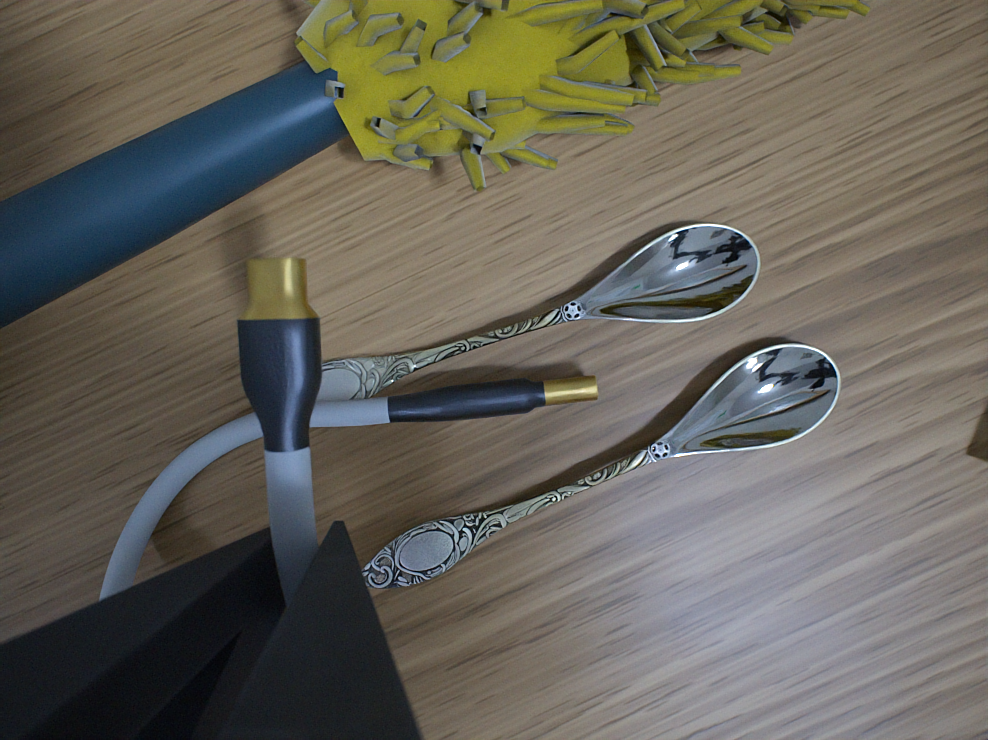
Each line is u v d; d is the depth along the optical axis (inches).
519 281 6.41
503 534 6.35
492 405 5.86
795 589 6.32
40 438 6.40
